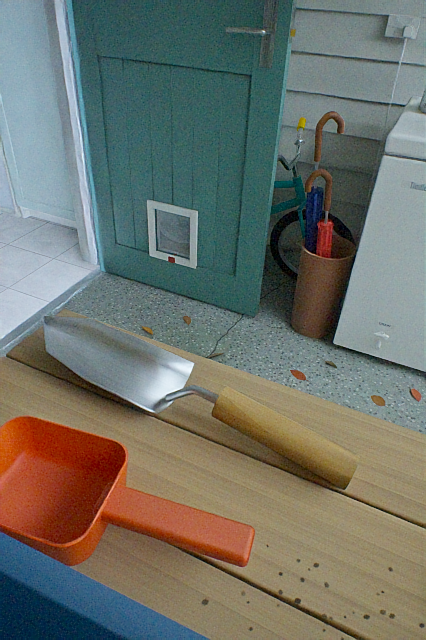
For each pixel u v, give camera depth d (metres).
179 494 0.338
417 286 1.509
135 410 0.401
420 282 1.498
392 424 0.401
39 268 2.214
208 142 1.625
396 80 1.797
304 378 1.681
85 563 0.296
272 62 1.388
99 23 1.551
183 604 0.279
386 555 0.309
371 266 1.540
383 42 1.796
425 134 1.299
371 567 0.302
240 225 1.742
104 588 0.165
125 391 0.407
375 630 0.273
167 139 1.687
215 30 1.408
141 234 1.987
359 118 1.979
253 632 0.269
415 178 1.335
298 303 1.828
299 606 0.283
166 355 0.430
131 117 1.702
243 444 0.377
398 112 1.909
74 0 1.545
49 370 0.435
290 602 0.285
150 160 1.767
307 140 2.123
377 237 1.477
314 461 0.339
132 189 1.878
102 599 0.162
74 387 0.419
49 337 0.433
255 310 1.935
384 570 0.301
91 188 1.956
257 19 1.343
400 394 1.642
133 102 1.665
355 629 0.273
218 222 1.787
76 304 1.992
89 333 0.453
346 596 0.287
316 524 0.324
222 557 0.272
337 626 0.276
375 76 1.872
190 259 1.930
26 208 2.588
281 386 0.432
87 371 0.420
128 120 1.714
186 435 0.381
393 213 1.415
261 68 1.410
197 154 1.669
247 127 1.537
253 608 0.279
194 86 1.540
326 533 0.319
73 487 0.337
